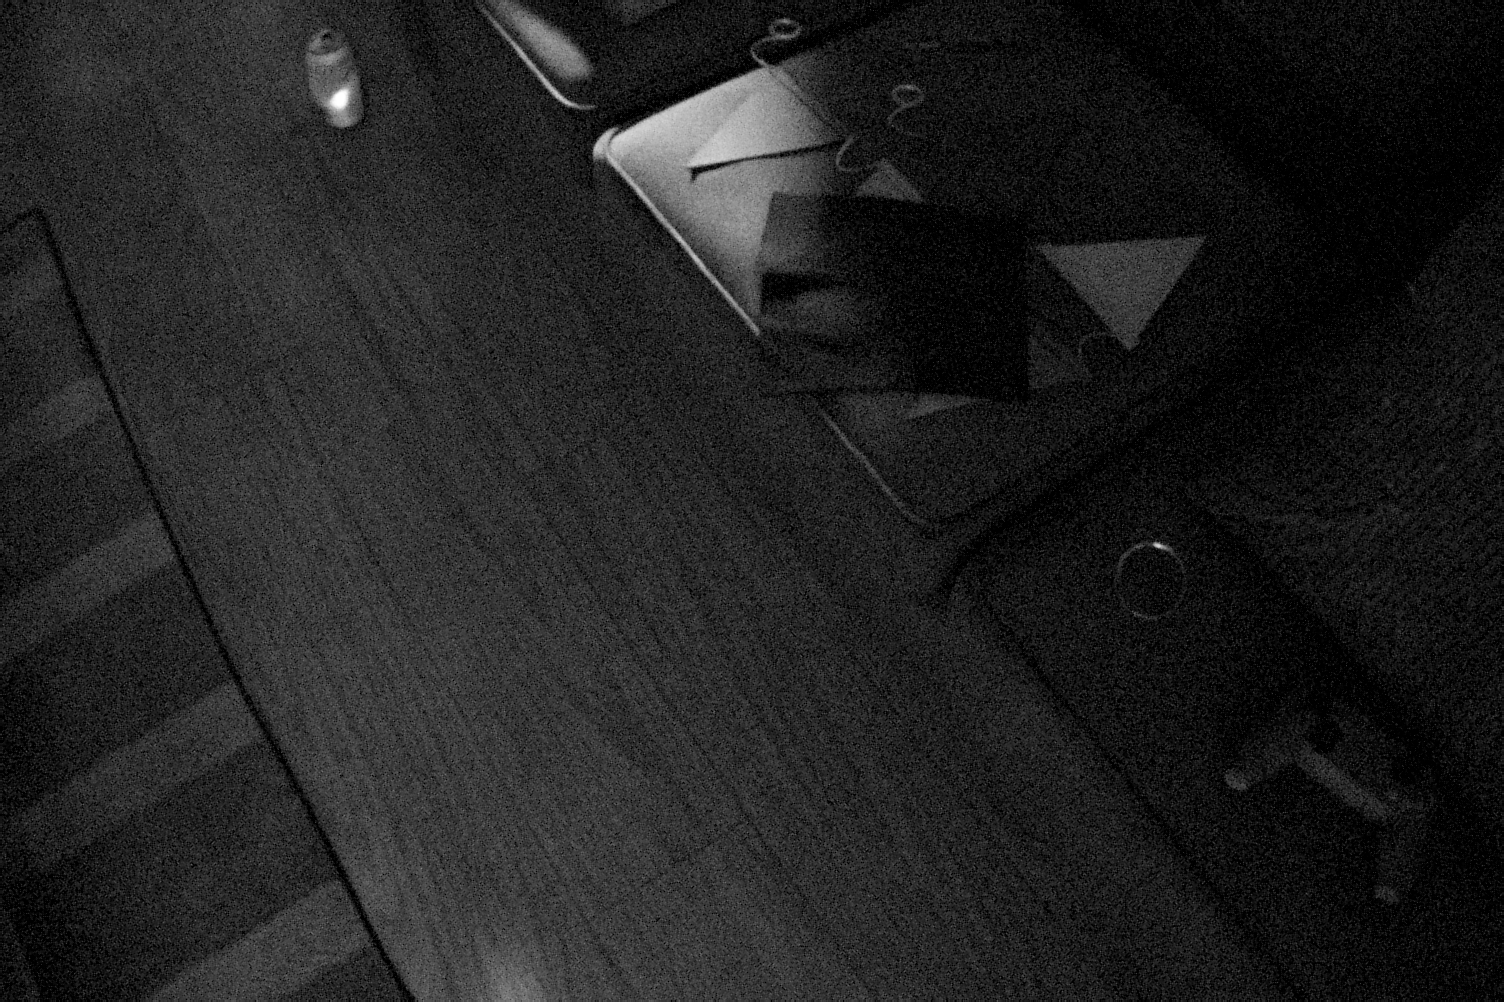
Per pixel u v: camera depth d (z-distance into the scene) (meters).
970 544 0.880
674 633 1.275
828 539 1.115
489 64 1.165
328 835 1.155
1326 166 1.174
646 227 1.005
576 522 1.338
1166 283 0.950
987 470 0.870
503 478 1.364
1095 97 1.062
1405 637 0.694
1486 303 0.645
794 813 1.182
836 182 1.000
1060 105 1.058
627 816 1.177
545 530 1.332
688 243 0.983
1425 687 0.695
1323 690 0.755
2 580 1.276
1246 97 1.223
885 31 1.099
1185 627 0.801
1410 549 0.679
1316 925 0.706
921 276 0.941
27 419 1.387
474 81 1.383
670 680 1.249
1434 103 0.915
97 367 1.427
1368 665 0.747
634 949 1.112
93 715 1.201
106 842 1.133
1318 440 0.737
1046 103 1.058
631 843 1.164
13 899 1.095
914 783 1.200
